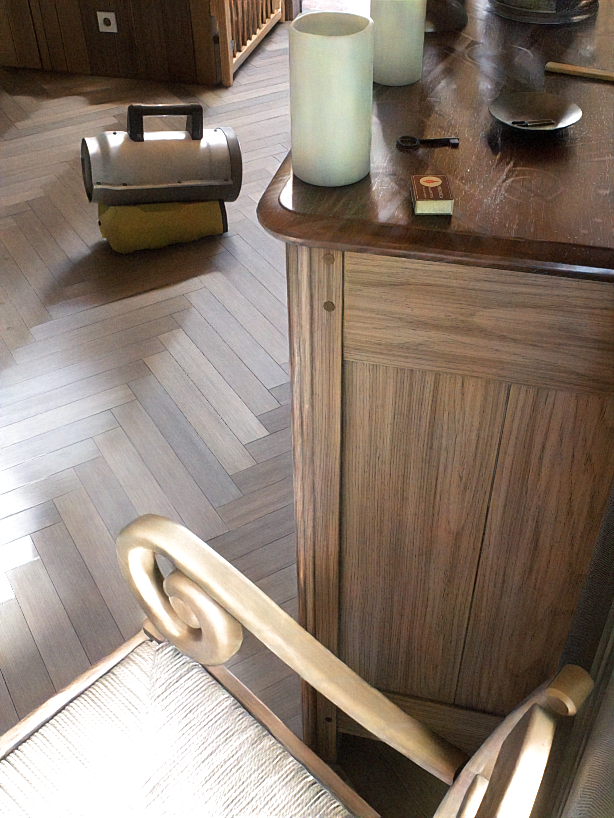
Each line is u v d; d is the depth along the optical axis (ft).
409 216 2.811
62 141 11.687
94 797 3.584
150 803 3.570
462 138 3.243
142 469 7.036
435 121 3.360
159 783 3.624
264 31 14.262
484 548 3.705
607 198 2.884
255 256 9.445
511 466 3.373
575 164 3.072
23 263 9.399
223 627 3.654
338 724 4.883
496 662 4.196
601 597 2.563
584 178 2.992
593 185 2.953
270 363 8.044
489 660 4.199
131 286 9.035
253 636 5.842
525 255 2.667
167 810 3.539
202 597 3.630
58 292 8.971
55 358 8.143
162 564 6.308
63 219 10.105
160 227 9.313
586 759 2.410
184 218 9.370
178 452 7.178
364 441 3.478
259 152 11.359
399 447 3.453
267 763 3.693
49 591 6.141
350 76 2.735
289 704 5.466
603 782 2.275
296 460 3.640
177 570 3.748
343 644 4.411
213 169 9.165
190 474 6.988
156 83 13.178
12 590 6.152
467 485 3.495
